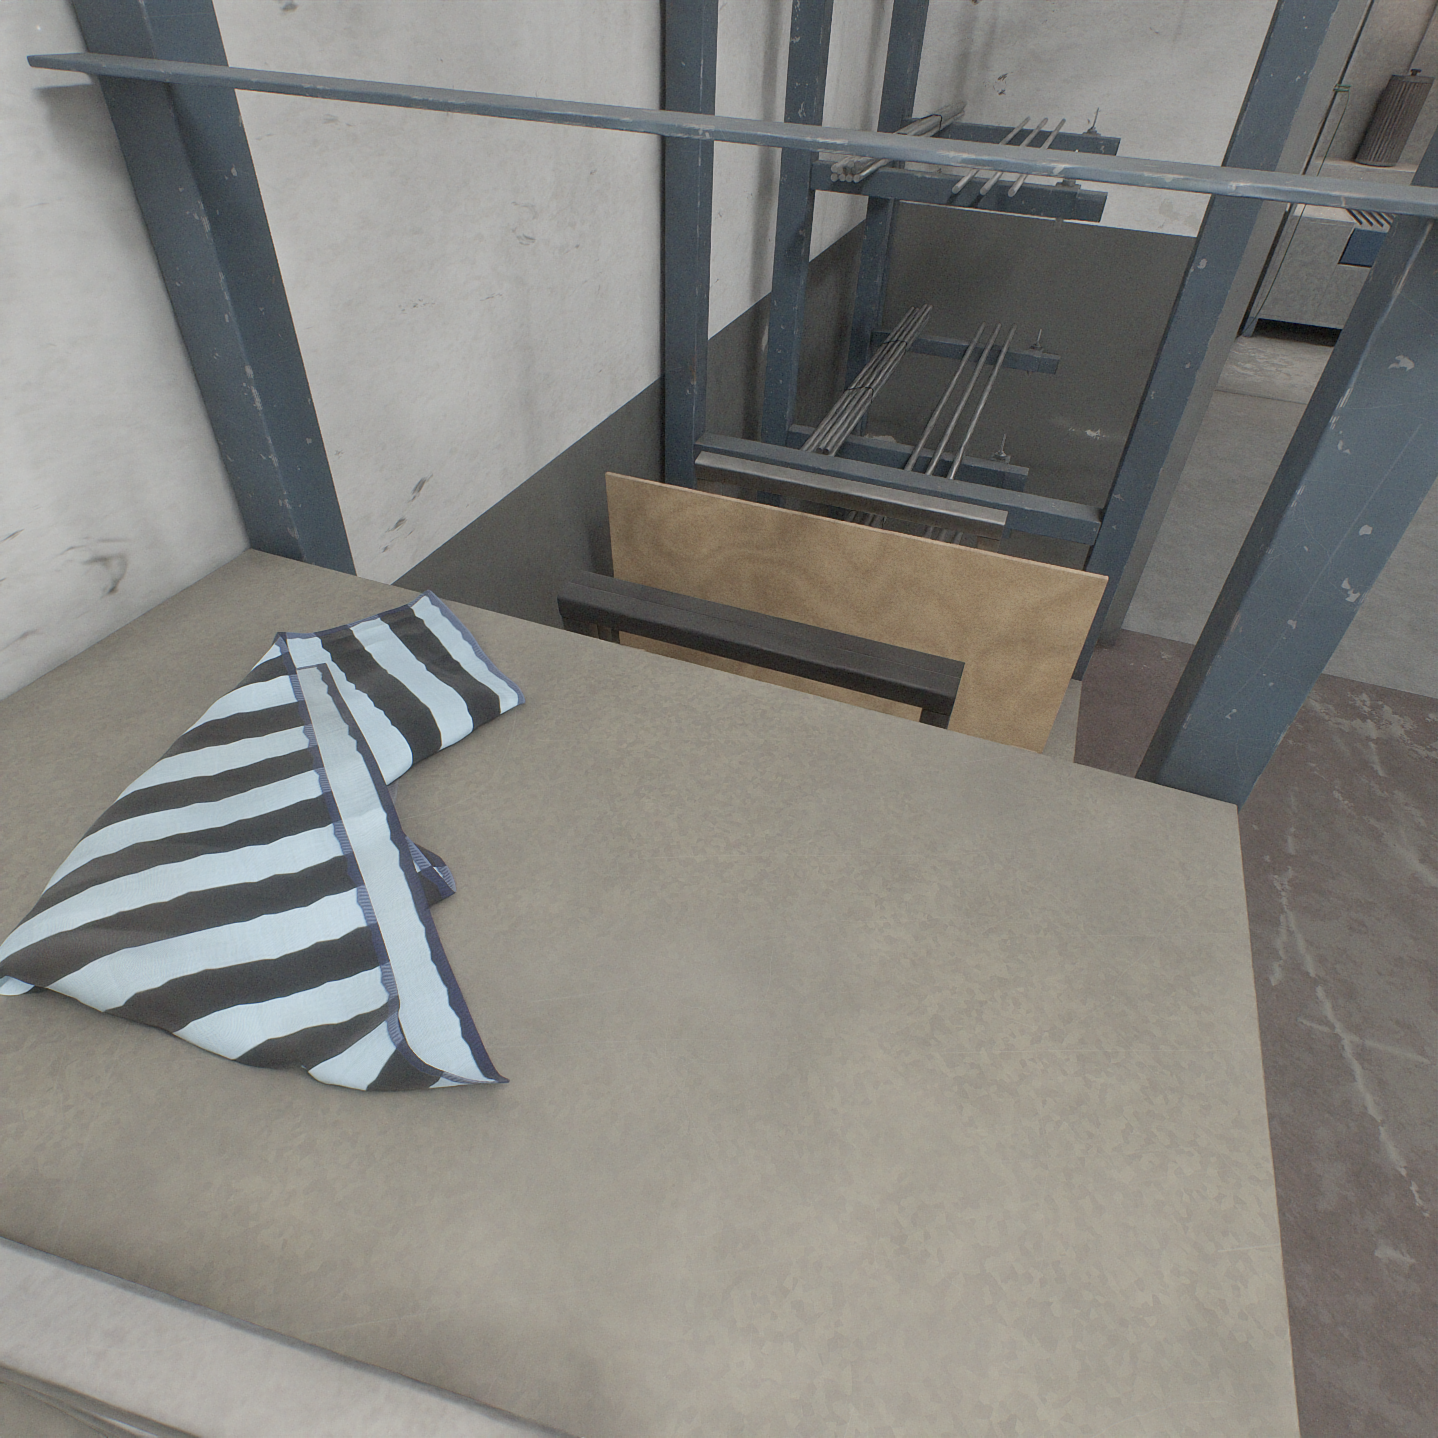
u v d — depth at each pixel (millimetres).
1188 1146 287
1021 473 1284
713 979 327
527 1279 250
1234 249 811
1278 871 1862
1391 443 311
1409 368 296
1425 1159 1409
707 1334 242
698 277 996
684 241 976
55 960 295
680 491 905
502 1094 290
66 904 313
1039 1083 302
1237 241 807
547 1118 285
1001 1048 311
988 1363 240
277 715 406
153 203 430
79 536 459
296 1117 282
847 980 329
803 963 334
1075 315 2036
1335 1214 1338
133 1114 280
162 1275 247
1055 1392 235
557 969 327
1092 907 361
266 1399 179
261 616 490
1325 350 4692
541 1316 243
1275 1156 1401
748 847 377
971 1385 236
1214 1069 308
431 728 405
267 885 333
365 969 316
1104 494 2248
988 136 1521
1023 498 1036
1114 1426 230
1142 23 1707
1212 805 409
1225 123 1750
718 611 664
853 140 290
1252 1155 286
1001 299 2069
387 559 694
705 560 952
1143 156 1824
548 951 333
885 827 389
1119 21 1716
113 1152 271
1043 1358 241
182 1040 300
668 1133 283
